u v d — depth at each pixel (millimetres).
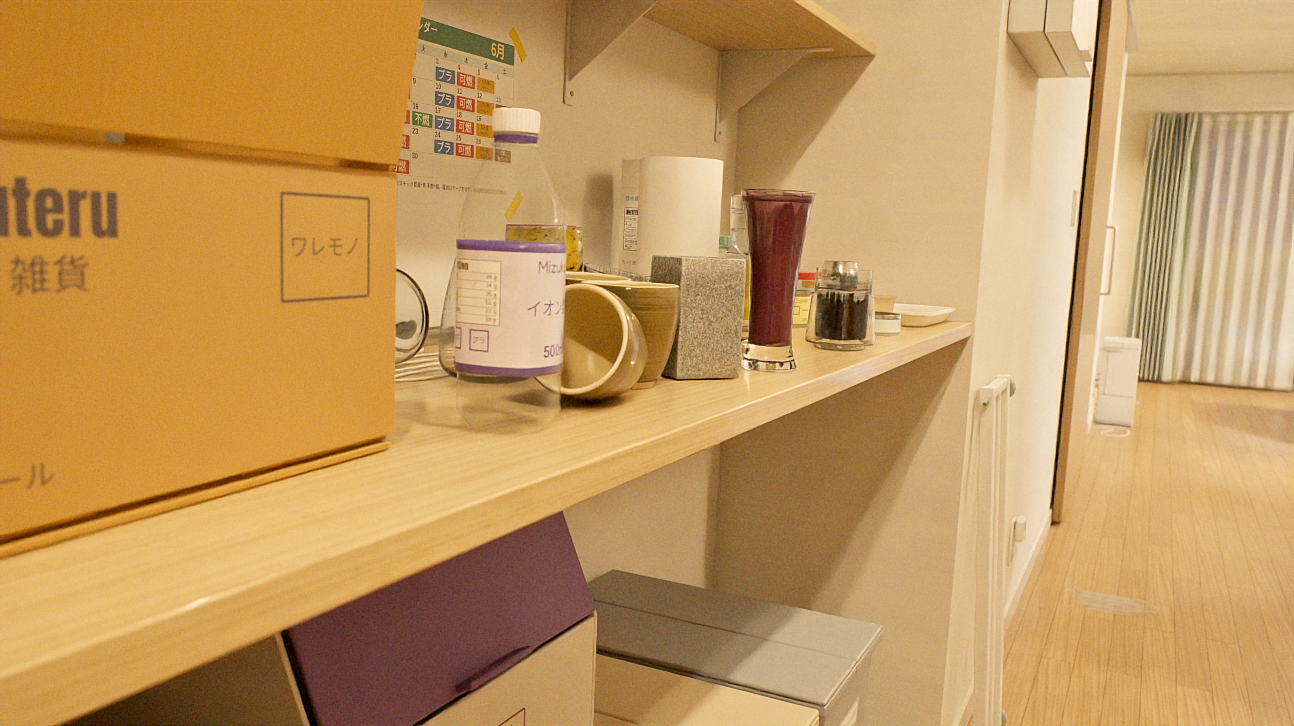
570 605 884
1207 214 7828
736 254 1424
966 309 1806
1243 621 2865
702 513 1997
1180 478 4657
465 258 653
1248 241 7756
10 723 300
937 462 1856
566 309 811
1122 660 2557
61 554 400
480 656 768
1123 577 3209
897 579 1910
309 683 631
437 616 743
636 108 1592
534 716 840
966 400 1822
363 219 565
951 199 1799
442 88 1168
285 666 627
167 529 437
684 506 1914
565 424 709
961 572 1947
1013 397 2422
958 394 1827
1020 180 2156
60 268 402
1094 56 3616
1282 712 2300
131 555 403
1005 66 1826
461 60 1194
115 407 430
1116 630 2758
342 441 566
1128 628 2776
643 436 679
